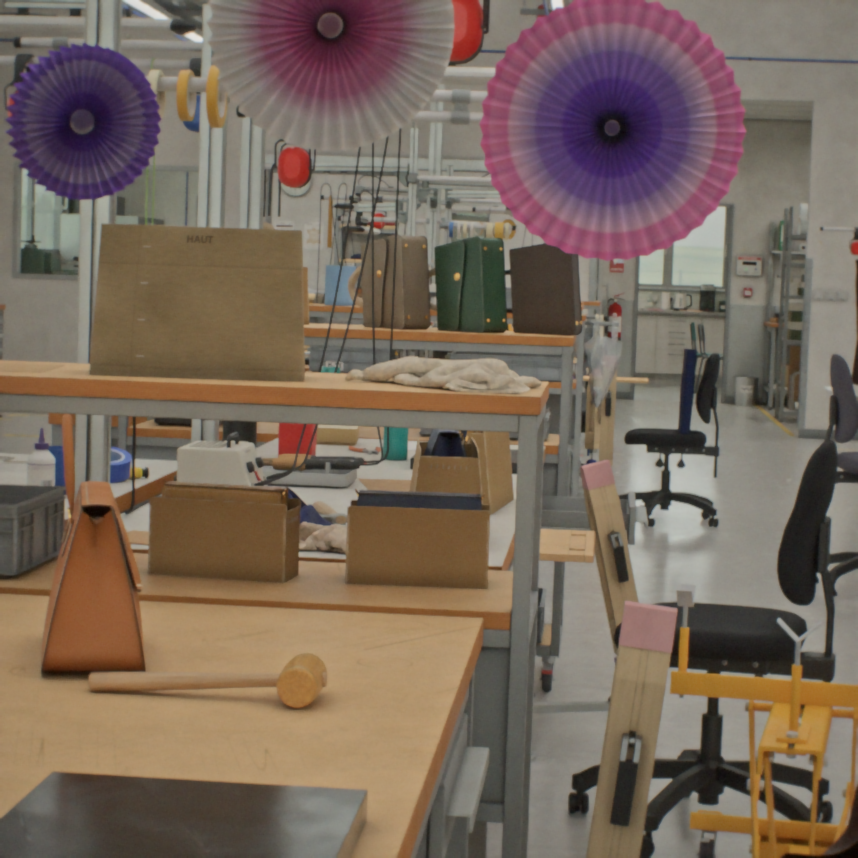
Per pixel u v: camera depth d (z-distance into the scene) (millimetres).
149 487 4740
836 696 3852
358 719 2315
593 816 2982
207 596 3136
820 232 16844
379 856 1774
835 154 16785
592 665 6688
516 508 3076
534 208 2929
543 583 8441
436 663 2664
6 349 17523
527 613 3086
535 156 2926
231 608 3034
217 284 3214
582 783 4790
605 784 2968
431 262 11634
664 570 8941
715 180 2901
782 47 16756
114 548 2486
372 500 3323
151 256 3207
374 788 2008
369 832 1849
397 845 1810
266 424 6598
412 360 3256
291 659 2412
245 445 4571
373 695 2449
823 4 16700
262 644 2754
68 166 1812
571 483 10905
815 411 16960
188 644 2734
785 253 19310
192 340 3214
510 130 2924
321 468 4783
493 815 3115
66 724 2235
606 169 2917
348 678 2545
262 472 4632
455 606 3126
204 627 2867
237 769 2064
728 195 21320
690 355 10520
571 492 10909
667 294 24984
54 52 1809
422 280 6373
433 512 3300
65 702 2347
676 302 24893
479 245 6203
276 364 3223
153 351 3212
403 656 2704
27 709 2302
